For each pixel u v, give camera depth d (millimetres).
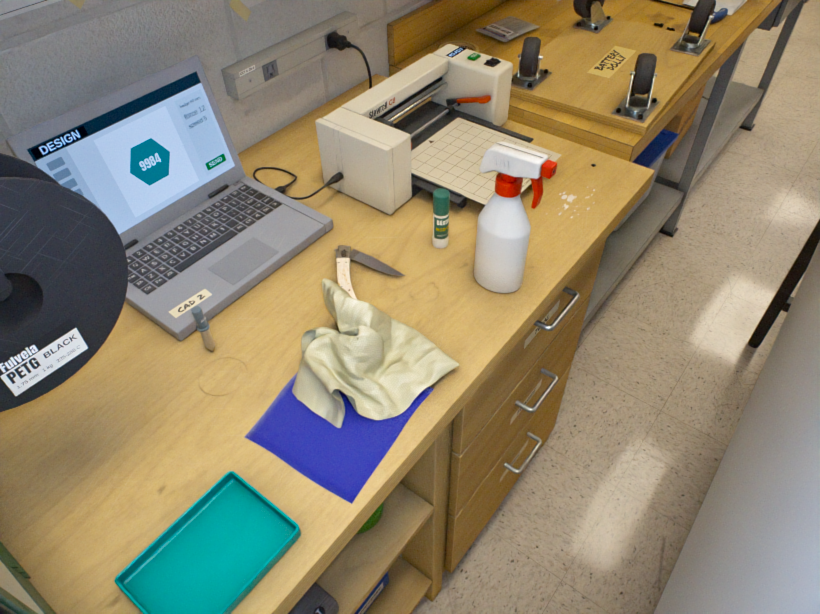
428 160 1065
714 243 2315
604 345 1977
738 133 2852
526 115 1247
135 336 834
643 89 1166
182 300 853
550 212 1008
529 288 886
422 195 1047
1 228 436
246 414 743
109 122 862
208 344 796
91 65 876
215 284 874
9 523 653
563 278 907
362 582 992
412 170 1044
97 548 632
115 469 695
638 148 1173
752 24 1540
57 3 807
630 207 1057
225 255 917
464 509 1190
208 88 964
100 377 787
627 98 1185
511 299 871
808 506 276
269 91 1160
